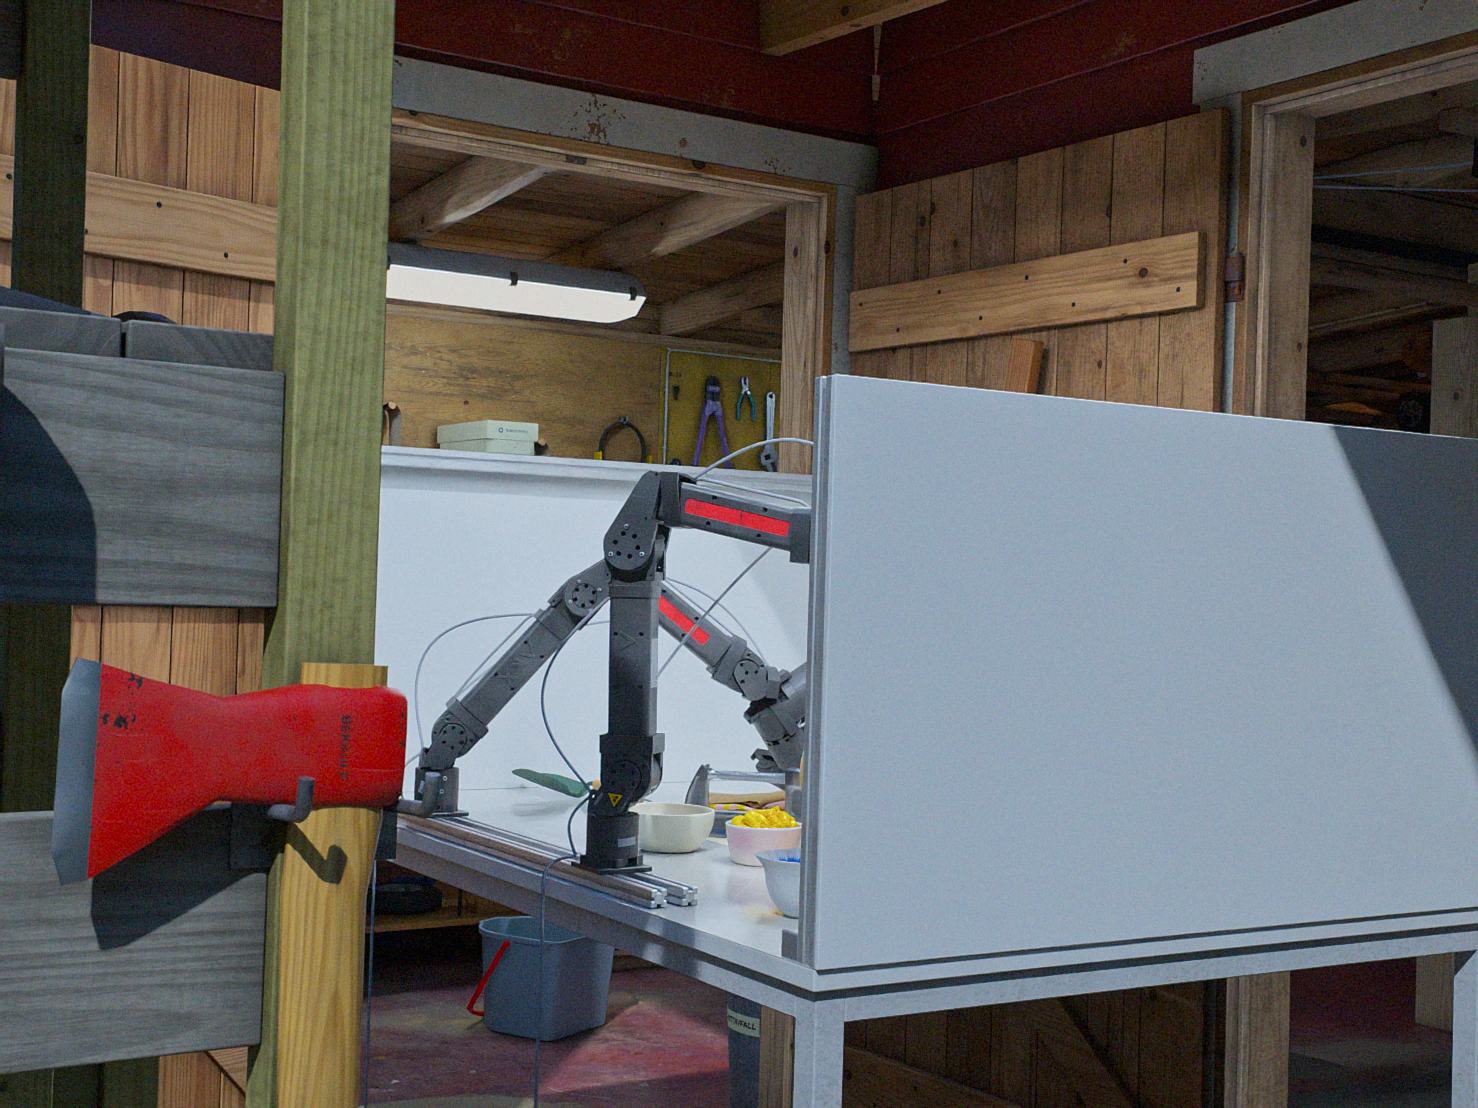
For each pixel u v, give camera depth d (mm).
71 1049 904
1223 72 3053
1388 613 2157
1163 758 1973
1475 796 2240
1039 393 3319
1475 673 2239
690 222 5201
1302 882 2085
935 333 3521
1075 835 1909
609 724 2154
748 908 2058
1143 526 1955
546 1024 4919
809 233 3835
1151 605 1962
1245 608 2035
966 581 1832
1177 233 3068
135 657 2916
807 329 3808
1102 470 1925
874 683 1774
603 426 6398
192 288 2977
